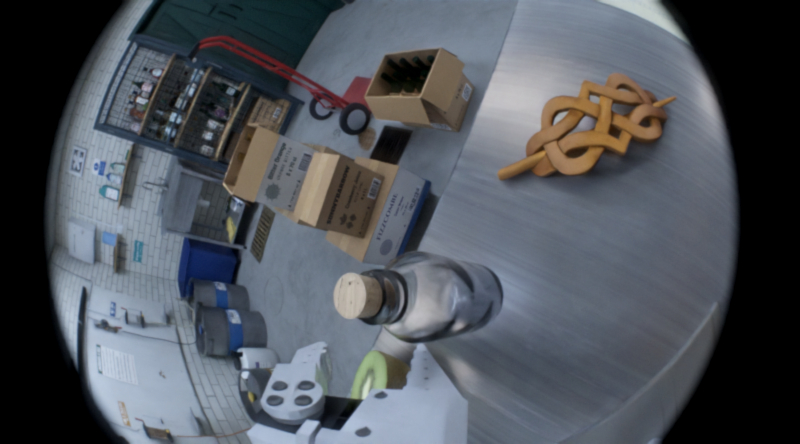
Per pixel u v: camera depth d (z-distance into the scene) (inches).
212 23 73.06
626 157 4.71
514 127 6.75
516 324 5.80
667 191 3.87
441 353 6.79
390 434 2.47
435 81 41.28
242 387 65.05
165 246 87.34
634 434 2.52
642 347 3.64
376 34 75.40
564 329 5.06
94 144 49.65
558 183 5.81
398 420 2.73
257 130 37.37
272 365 69.10
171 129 63.52
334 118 77.18
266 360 68.45
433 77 41.00
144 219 77.60
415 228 52.23
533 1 6.68
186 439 33.43
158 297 77.22
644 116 3.79
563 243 5.51
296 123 92.26
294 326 69.86
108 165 58.61
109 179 58.17
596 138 4.50
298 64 108.22
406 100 43.38
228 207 99.16
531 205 6.16
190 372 57.23
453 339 6.69
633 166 4.57
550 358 5.07
